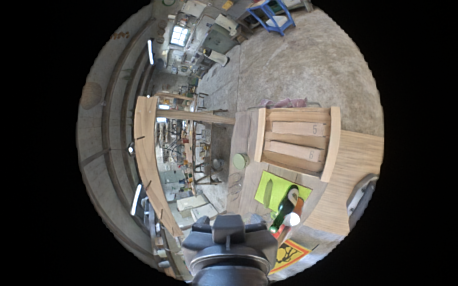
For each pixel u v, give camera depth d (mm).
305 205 192
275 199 305
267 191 313
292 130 246
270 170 352
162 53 1803
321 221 127
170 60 2373
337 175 154
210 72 2781
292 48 653
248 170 454
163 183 3699
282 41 726
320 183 172
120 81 673
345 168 128
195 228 60
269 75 1045
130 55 569
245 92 1441
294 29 467
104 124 436
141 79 1648
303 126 215
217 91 2240
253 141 437
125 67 631
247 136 469
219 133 2084
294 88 791
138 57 915
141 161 219
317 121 201
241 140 504
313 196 179
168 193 3842
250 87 1348
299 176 246
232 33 1127
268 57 1000
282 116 311
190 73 3619
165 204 272
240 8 466
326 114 171
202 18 834
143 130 224
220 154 2039
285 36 648
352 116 269
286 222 161
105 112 425
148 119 234
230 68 1800
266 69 1069
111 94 460
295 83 769
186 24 857
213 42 1481
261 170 390
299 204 183
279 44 785
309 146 220
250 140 453
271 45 898
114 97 642
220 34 1210
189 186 1610
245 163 415
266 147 369
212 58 1691
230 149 1748
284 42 708
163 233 968
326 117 172
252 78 1302
